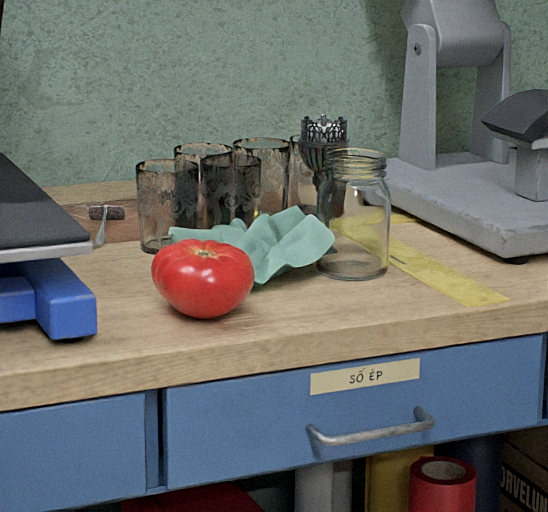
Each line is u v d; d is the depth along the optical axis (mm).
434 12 1696
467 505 1649
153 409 1229
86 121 1833
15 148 1804
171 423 1223
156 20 1833
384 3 1964
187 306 1245
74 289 1206
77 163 1844
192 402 1225
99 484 1210
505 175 1702
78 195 1765
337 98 1976
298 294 1360
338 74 1966
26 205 1277
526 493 1883
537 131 1501
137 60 1838
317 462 1299
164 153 1891
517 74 2089
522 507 1897
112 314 1293
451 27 1697
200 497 1918
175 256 1258
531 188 1562
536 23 2077
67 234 1179
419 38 1707
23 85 1785
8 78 1775
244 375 1245
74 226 1204
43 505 1194
